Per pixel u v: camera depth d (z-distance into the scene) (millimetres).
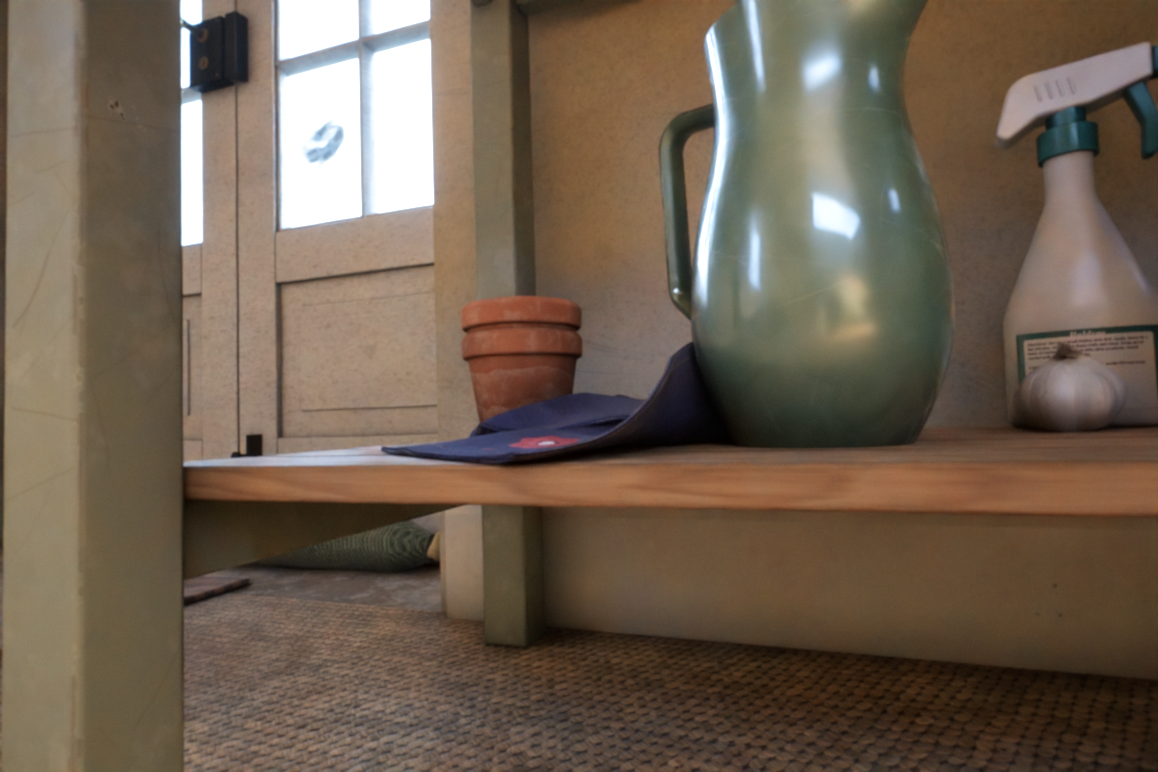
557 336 500
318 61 1259
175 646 292
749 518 627
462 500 253
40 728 259
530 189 684
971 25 593
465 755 433
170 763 287
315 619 747
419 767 419
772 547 619
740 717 474
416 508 492
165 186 297
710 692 518
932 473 198
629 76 704
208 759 438
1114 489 182
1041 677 527
